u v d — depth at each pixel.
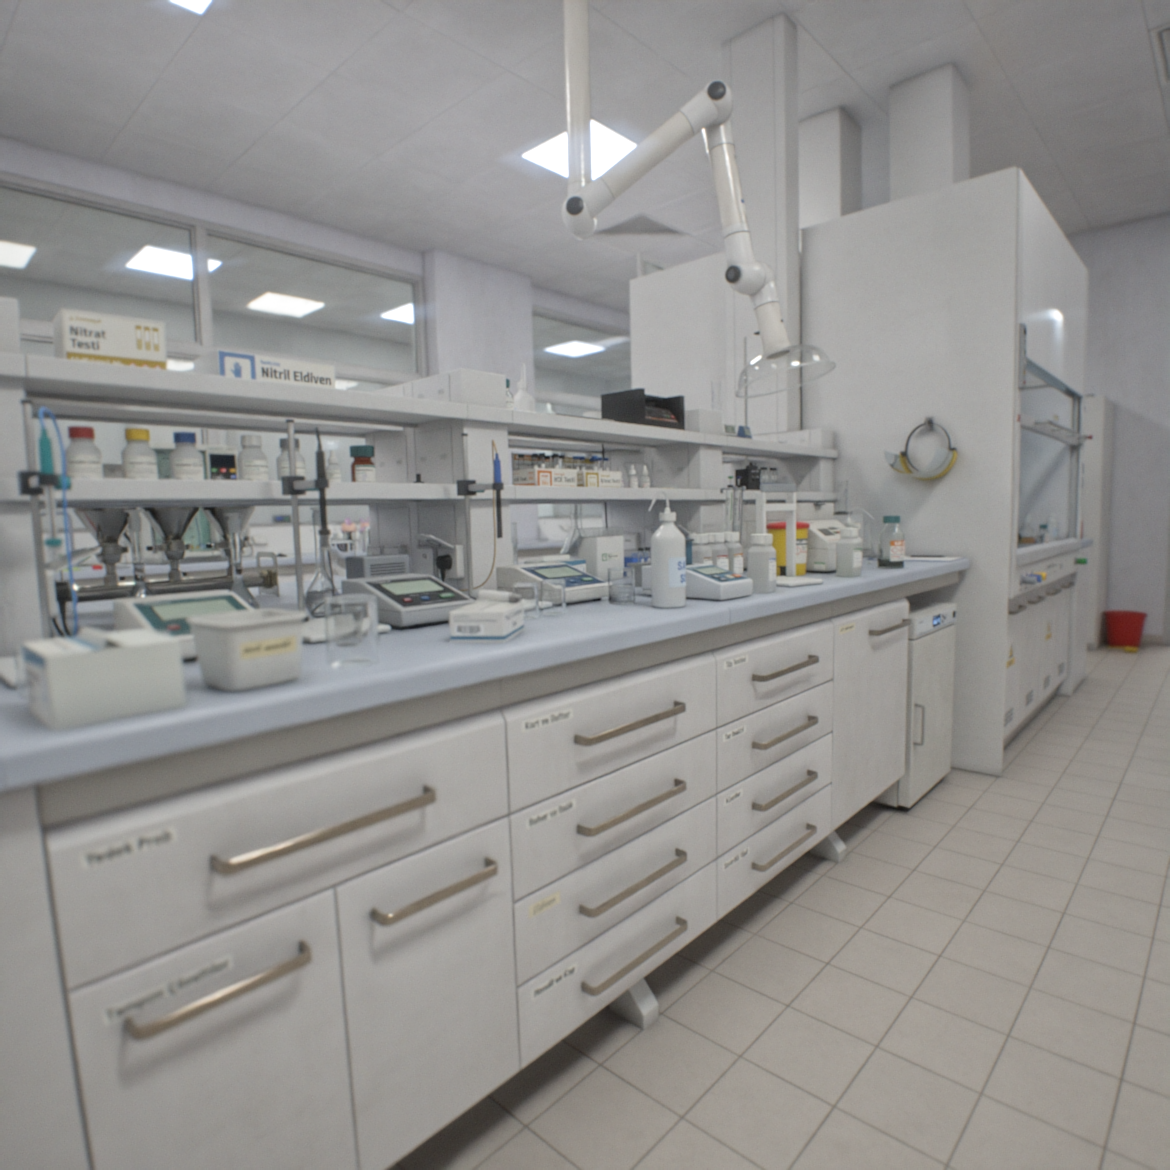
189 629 1.049
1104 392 5.579
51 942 0.699
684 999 1.604
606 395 2.329
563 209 2.230
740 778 1.675
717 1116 1.278
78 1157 0.720
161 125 3.788
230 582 1.922
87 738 0.689
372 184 4.597
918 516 3.016
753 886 1.750
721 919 1.926
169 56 3.214
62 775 0.673
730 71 3.250
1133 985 1.580
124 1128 0.752
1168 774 2.836
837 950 1.769
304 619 1.343
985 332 2.776
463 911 1.088
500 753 1.128
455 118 3.858
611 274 6.491
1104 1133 1.197
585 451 2.718
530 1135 1.247
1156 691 4.120
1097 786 2.746
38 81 3.329
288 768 0.887
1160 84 3.558
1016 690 3.131
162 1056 0.780
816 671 1.944
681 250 5.930
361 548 5.015
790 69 3.118
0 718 0.745
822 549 2.285
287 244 5.005
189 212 4.521
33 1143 0.690
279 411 1.582
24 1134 0.684
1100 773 2.879
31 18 2.897
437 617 1.346
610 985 1.307
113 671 0.733
